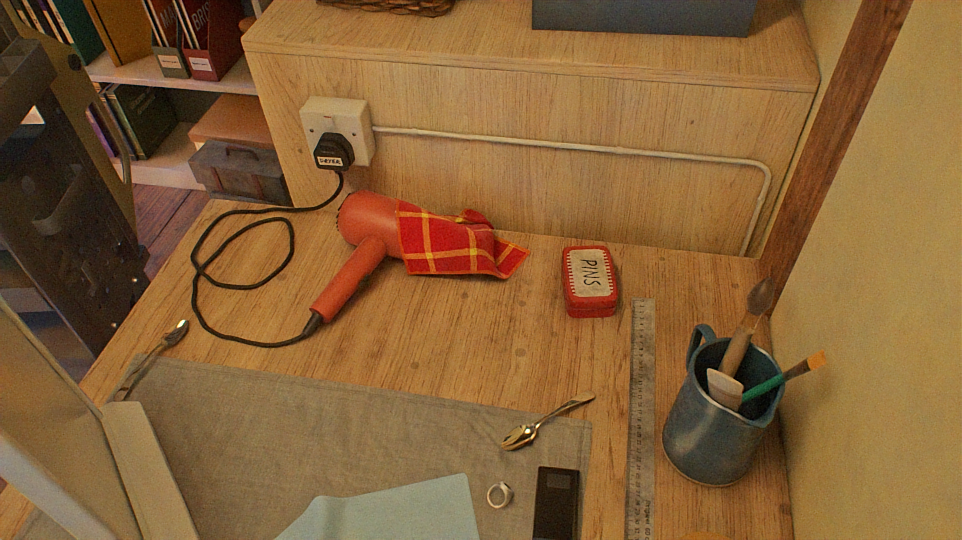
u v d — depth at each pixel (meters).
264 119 2.270
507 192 0.980
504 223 1.027
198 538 0.678
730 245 0.973
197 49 1.999
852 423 0.575
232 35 2.089
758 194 0.899
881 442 0.517
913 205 0.511
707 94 0.807
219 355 0.849
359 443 0.757
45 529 0.701
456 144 0.934
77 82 1.407
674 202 0.935
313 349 0.851
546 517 0.681
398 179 1.002
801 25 0.854
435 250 0.895
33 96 1.190
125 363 0.845
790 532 0.676
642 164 0.899
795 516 0.687
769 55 0.807
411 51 0.841
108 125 1.517
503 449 0.747
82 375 1.486
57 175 1.338
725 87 0.796
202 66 2.022
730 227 0.949
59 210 1.287
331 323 0.879
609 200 0.955
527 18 0.889
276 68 0.898
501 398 0.793
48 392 0.607
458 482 0.720
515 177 0.957
